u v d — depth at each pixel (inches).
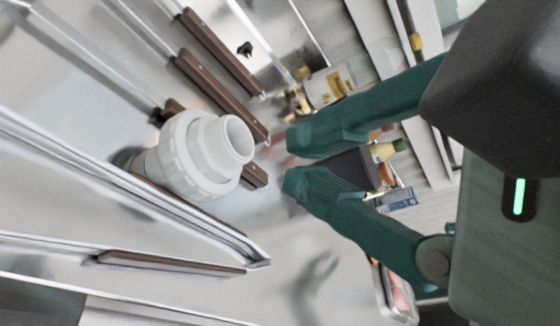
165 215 11.85
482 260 3.63
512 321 3.39
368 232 5.58
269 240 17.48
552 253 3.13
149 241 10.89
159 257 10.00
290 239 19.58
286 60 28.04
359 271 28.79
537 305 3.22
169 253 11.44
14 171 8.13
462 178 3.85
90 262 9.00
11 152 8.21
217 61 19.05
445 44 30.39
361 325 24.94
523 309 3.31
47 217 8.43
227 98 17.26
